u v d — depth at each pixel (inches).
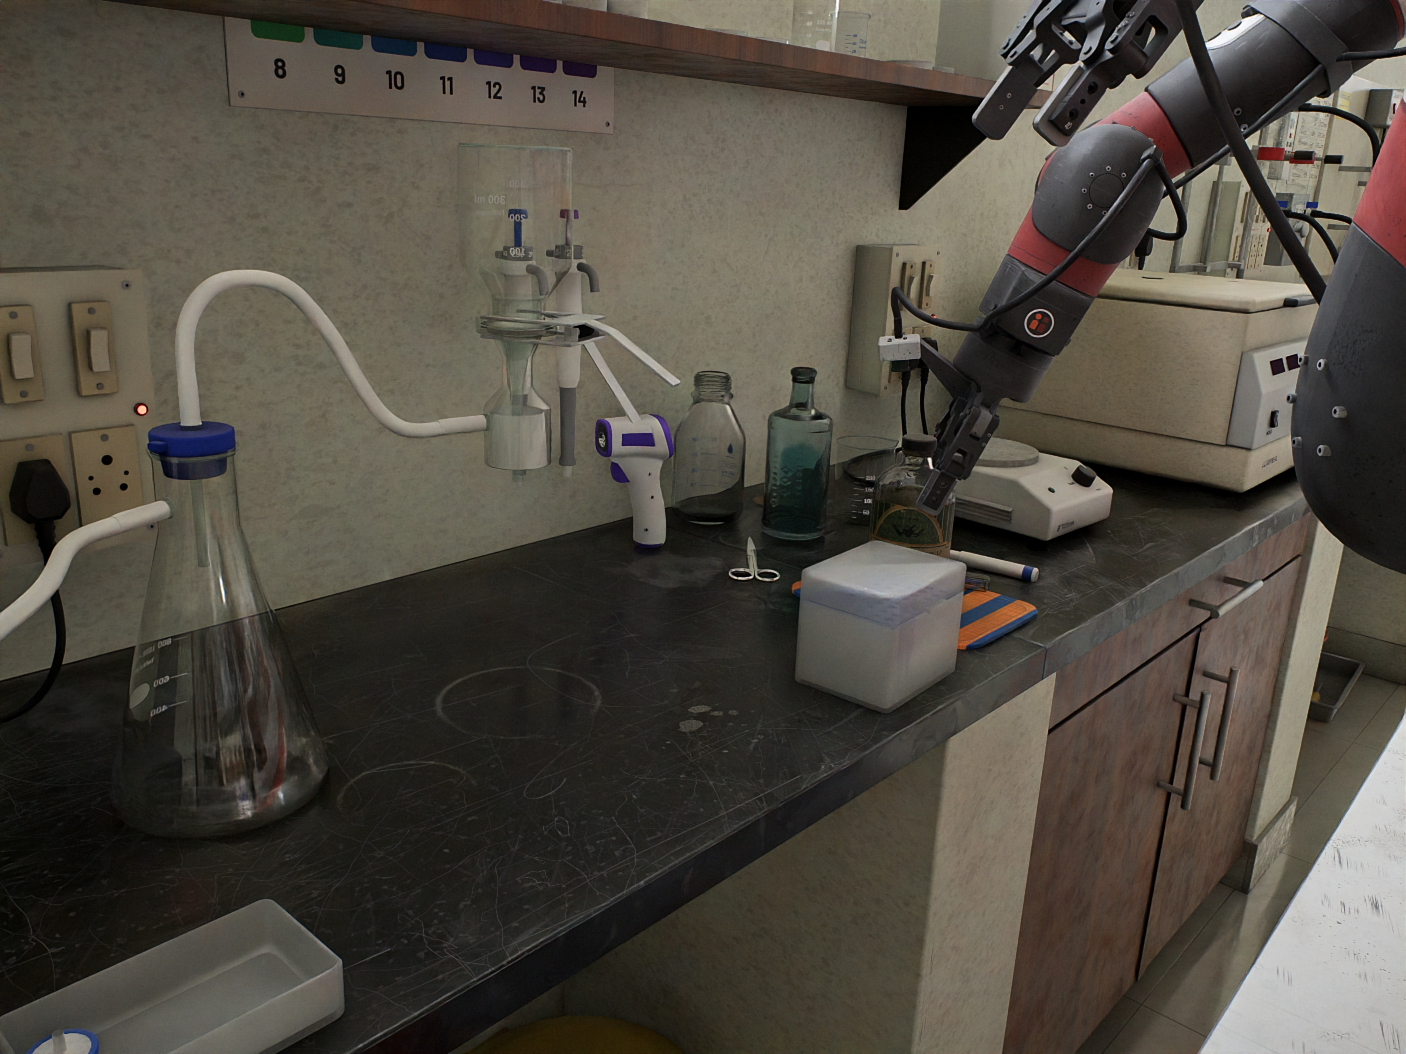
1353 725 105.63
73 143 32.97
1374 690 113.41
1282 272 119.38
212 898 24.98
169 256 35.66
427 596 42.83
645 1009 53.78
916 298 63.63
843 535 52.36
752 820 29.03
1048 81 72.02
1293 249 19.56
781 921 46.48
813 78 47.94
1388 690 113.55
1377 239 15.70
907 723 34.46
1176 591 50.12
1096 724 51.14
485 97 42.71
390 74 39.66
